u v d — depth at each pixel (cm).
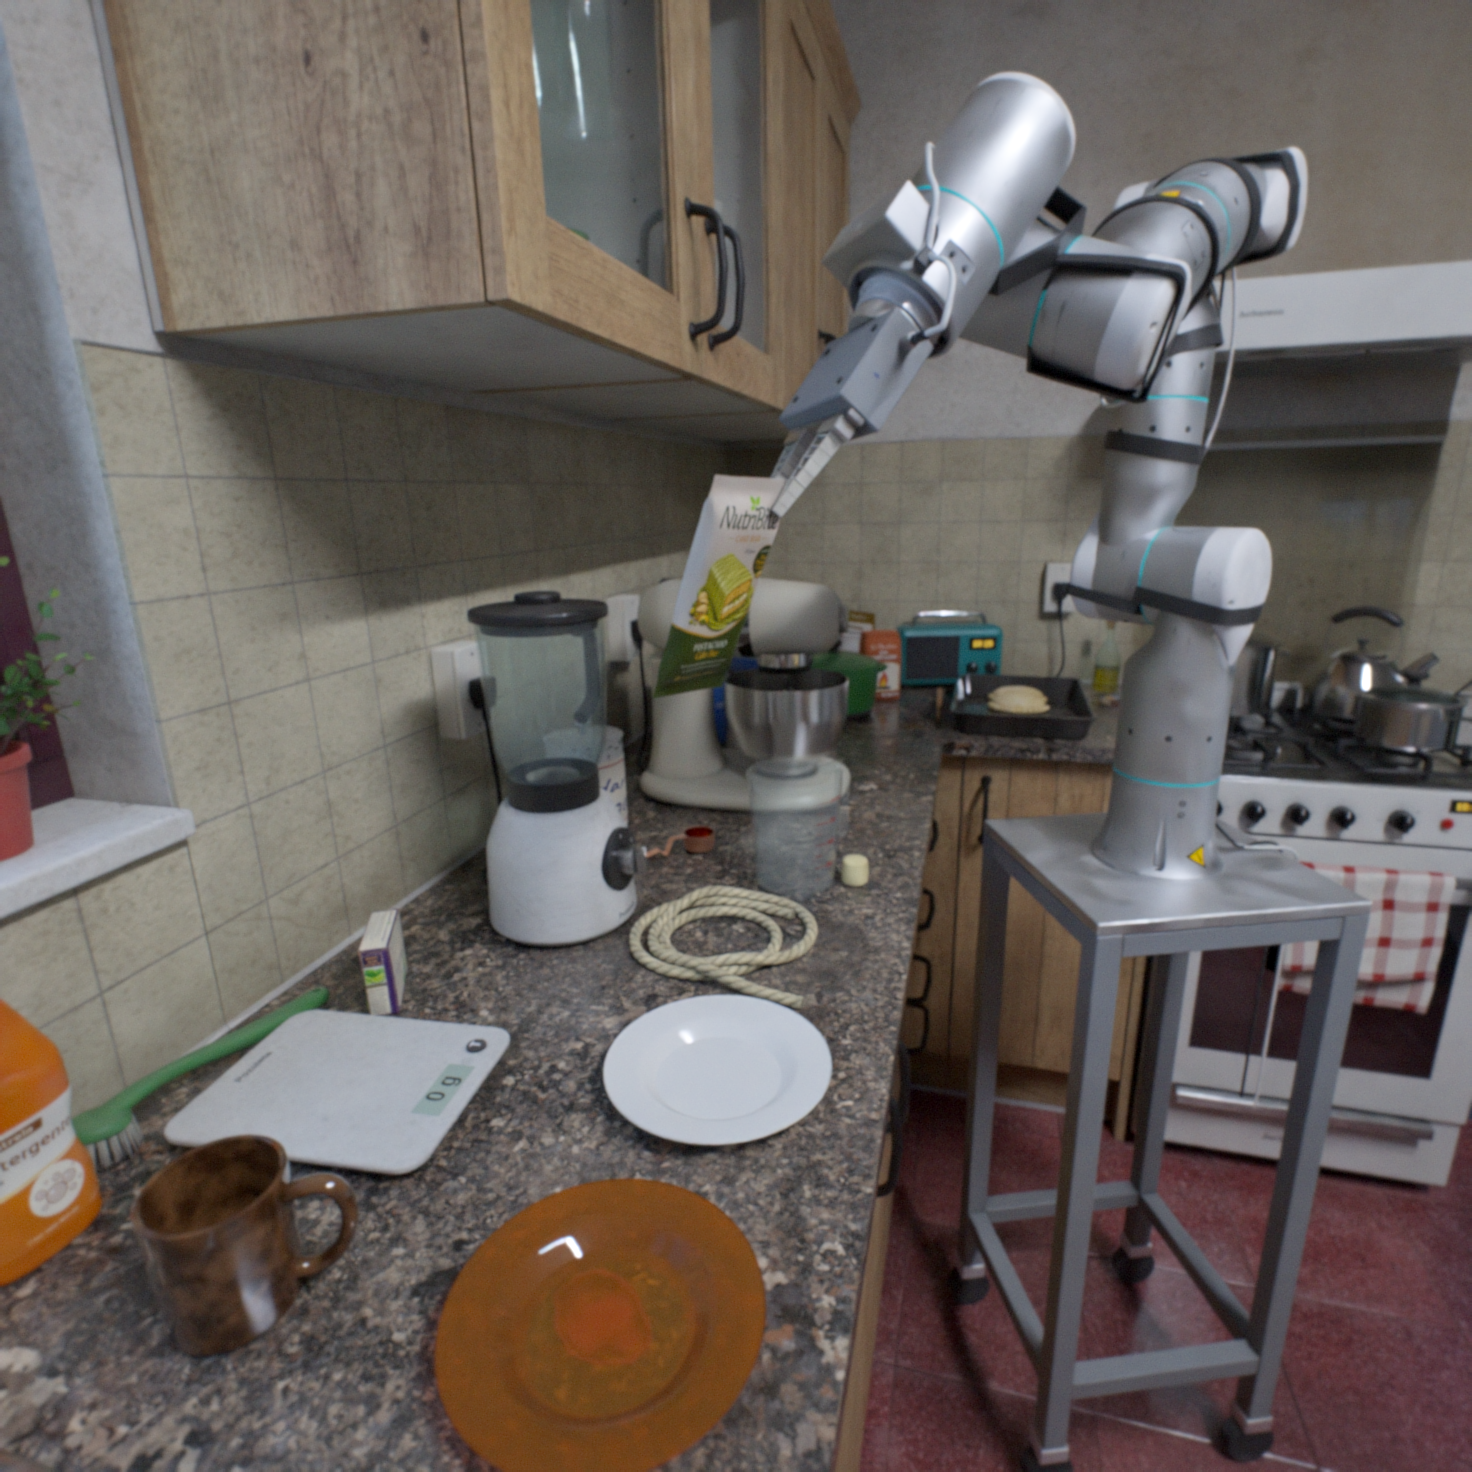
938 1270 155.4
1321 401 187.5
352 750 94.5
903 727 177.7
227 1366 48.6
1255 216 82.1
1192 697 100.5
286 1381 47.7
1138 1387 116.4
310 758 88.5
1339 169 176.0
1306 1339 141.3
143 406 69.0
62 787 75.8
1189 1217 165.4
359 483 93.3
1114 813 110.4
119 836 67.5
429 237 61.6
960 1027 188.3
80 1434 45.2
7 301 64.7
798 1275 53.4
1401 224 175.7
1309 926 98.9
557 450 136.2
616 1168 62.3
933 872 180.2
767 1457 43.3
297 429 84.5
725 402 131.0
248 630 80.1
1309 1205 110.7
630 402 127.9
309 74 60.8
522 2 61.1
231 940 80.1
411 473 101.7
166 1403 46.7
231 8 61.0
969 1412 131.3
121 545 68.1
